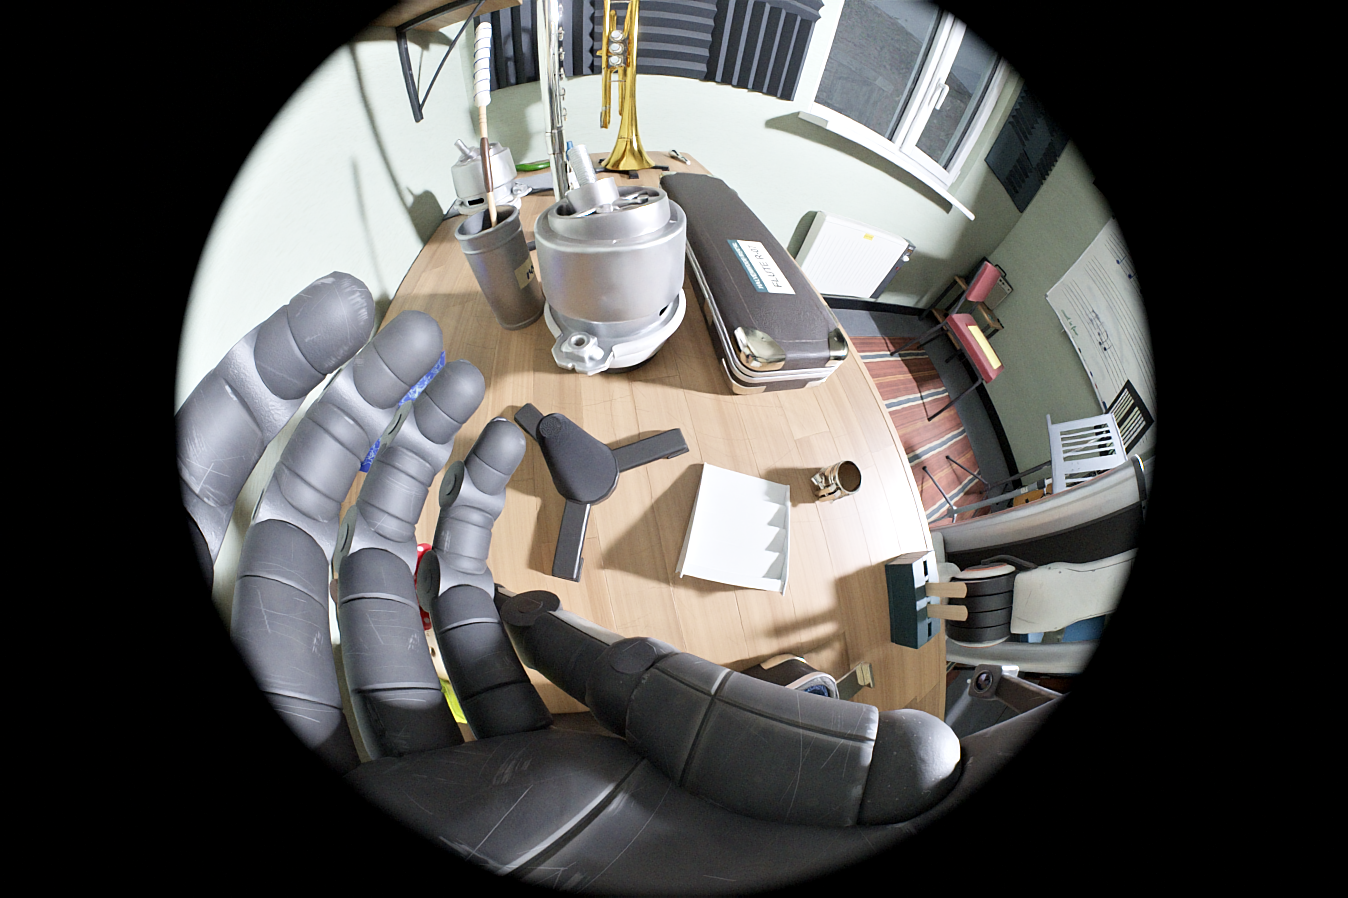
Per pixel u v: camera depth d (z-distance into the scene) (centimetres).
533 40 21.3
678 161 53.0
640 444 19.5
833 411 23.5
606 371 22.5
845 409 23.8
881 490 20.4
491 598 7.0
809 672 10.6
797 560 17.6
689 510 18.8
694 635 15.0
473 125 37.8
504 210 17.1
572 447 12.0
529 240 31.7
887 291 137.6
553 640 6.2
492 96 32.5
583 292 13.9
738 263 22.8
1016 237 68.0
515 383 21.9
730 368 21.4
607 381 22.7
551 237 12.1
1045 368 73.9
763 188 77.2
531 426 19.3
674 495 19.2
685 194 29.5
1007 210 57.8
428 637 7.6
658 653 5.5
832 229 85.9
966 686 46.1
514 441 9.1
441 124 25.7
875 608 15.7
